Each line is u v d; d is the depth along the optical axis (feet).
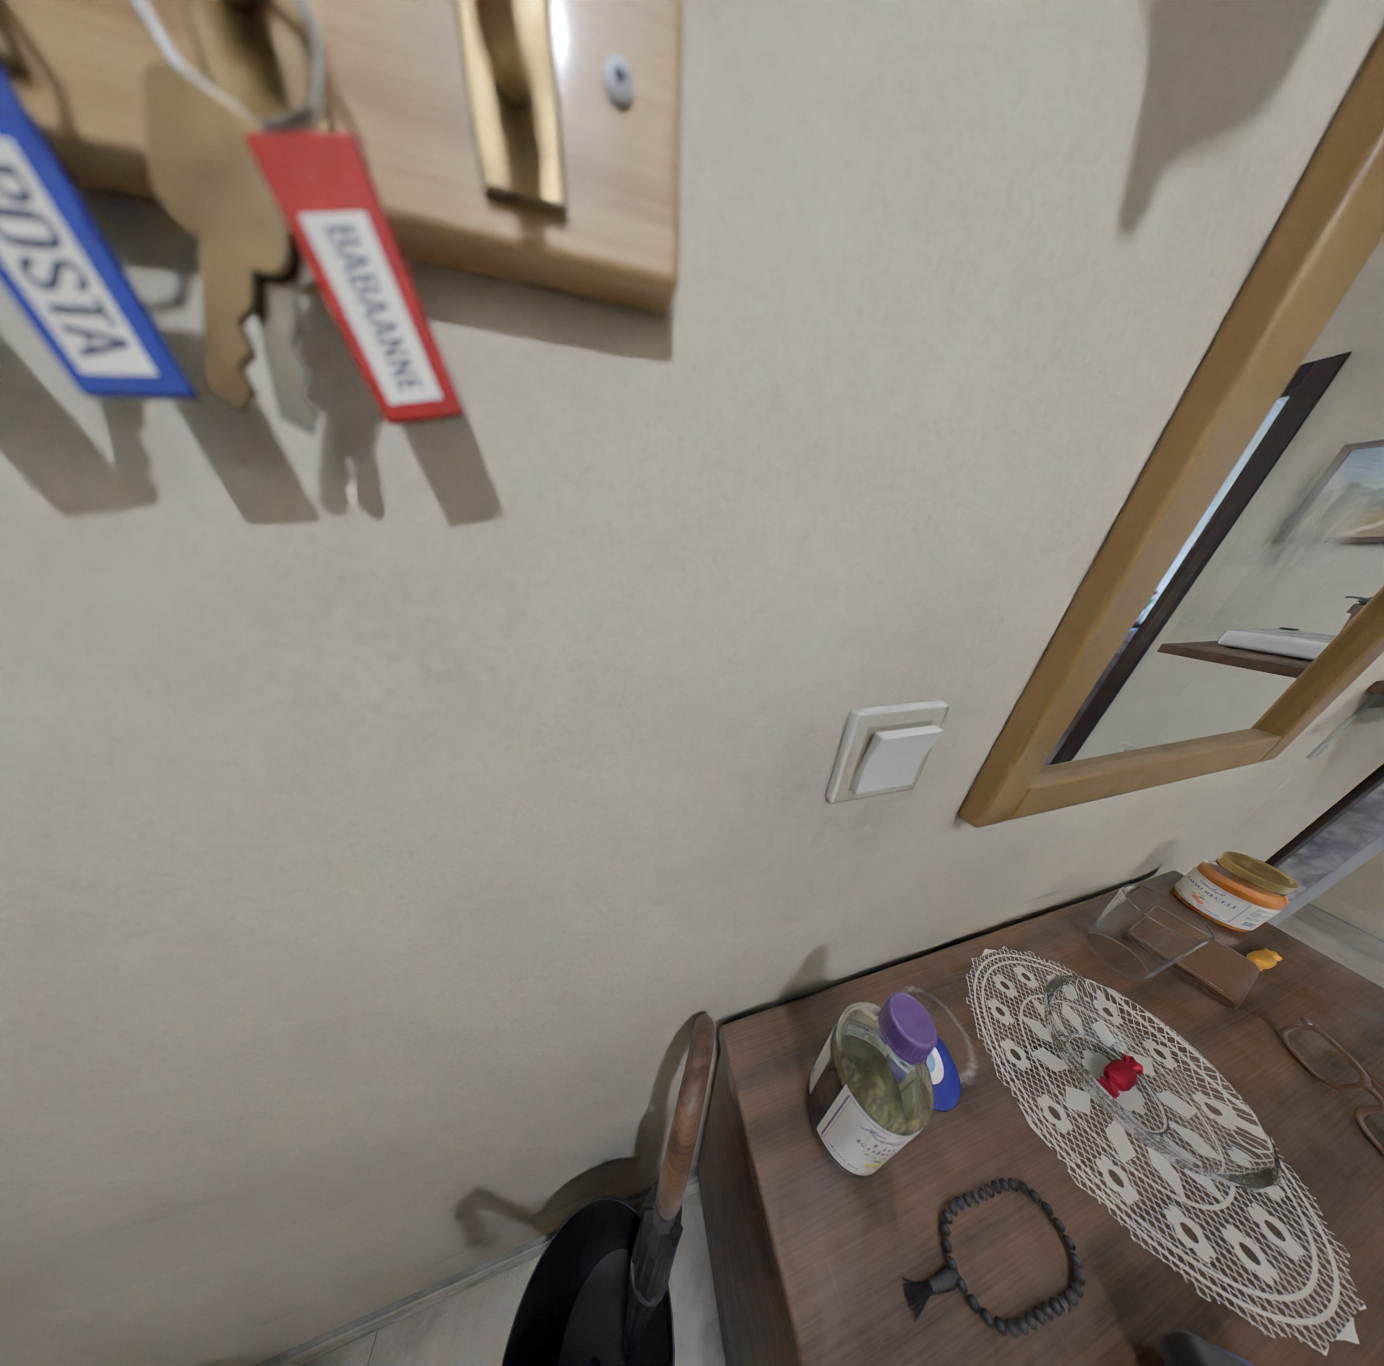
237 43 0.218
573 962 0.861
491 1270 1.909
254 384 0.319
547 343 0.357
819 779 0.792
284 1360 1.670
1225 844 2.076
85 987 0.545
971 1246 0.828
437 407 0.294
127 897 0.499
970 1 0.329
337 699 0.455
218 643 0.397
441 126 0.255
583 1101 1.269
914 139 0.361
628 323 0.367
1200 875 1.636
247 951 0.595
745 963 1.112
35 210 0.207
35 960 0.505
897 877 1.121
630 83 0.266
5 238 0.208
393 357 0.274
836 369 0.436
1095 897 1.713
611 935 0.852
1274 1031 1.237
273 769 0.473
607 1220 1.635
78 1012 0.562
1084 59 0.368
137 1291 1.030
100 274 0.222
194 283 0.287
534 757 0.572
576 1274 1.781
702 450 0.437
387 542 0.396
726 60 0.307
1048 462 0.577
